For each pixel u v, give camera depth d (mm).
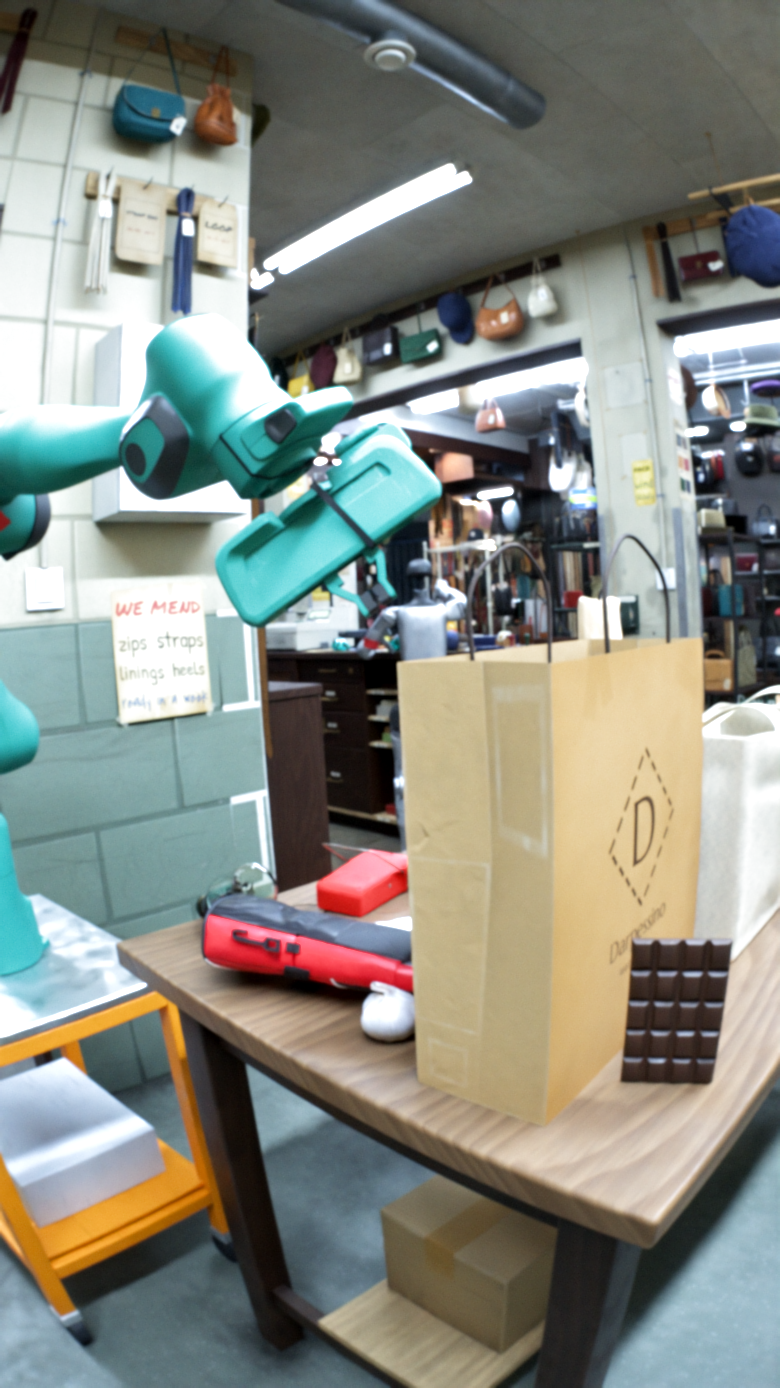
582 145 2340
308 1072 546
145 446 647
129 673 1641
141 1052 1647
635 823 519
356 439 644
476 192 2775
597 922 480
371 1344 691
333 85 1953
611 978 505
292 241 3114
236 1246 823
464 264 3550
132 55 1456
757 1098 442
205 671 1782
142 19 1447
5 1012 839
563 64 1812
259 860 1909
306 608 5053
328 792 4114
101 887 1597
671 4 1405
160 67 1526
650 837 543
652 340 3006
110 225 1455
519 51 1758
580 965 465
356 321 4267
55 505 1501
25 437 758
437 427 6811
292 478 665
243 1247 807
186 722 1755
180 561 1732
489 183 2692
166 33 1431
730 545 4171
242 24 1562
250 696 1884
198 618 1769
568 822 441
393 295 3957
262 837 1916
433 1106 485
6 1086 1102
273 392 618
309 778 2340
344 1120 623
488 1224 748
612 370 3172
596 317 3181
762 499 5868
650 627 3209
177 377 610
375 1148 1412
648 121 2110
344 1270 1031
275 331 4409
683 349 4633
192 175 1654
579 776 450
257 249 3232
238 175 1755
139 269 1587
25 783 1473
